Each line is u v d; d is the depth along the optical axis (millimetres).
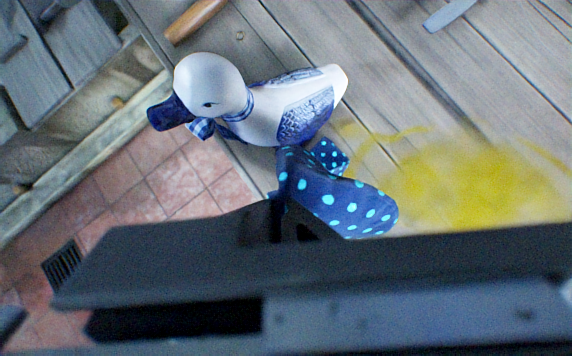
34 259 1332
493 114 260
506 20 263
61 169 1314
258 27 316
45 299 1305
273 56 309
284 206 86
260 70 311
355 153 283
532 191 248
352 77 289
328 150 284
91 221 1286
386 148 278
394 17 285
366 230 129
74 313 1267
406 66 279
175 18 339
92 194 1292
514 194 251
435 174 266
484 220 255
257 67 312
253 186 303
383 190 275
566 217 242
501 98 259
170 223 50
